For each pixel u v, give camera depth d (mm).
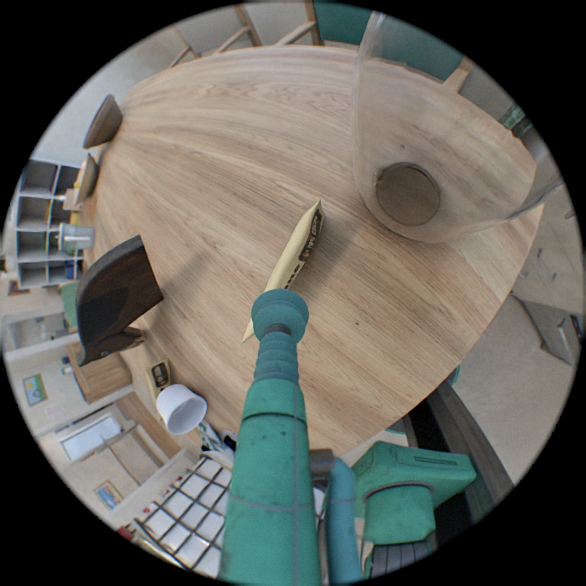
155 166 285
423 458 230
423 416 493
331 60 144
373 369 196
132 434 2266
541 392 451
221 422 301
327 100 165
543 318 373
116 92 547
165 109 269
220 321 259
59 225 789
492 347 658
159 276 301
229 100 209
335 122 169
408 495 175
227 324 255
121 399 2717
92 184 447
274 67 173
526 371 539
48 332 2941
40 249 707
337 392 214
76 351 1500
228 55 193
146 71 582
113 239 381
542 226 188
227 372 270
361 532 1140
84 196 439
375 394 198
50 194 556
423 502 151
